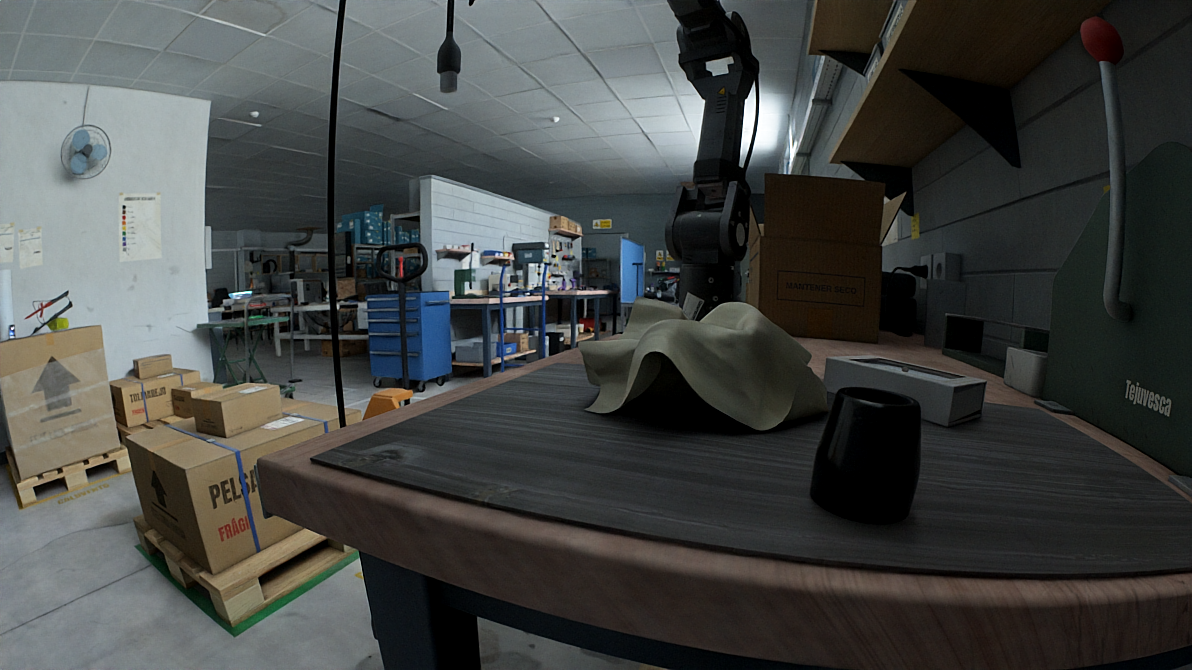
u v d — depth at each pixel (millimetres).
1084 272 214
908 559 108
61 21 1359
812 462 190
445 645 231
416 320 4175
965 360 527
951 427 227
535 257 5967
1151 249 116
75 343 1968
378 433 243
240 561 1319
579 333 7764
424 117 4845
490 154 6555
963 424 232
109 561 1395
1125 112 157
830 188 667
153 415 2916
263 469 207
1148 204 108
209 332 4113
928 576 101
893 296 1029
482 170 7550
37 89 1838
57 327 2266
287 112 4124
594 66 3583
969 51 380
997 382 385
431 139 5701
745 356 235
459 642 244
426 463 201
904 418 125
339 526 188
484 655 1186
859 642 104
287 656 1113
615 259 15476
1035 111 366
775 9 2259
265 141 4906
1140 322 141
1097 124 223
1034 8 205
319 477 190
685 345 241
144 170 2997
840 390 149
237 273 11735
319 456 208
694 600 125
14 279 2129
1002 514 120
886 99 652
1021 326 363
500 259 5805
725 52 452
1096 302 201
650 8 2544
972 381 236
